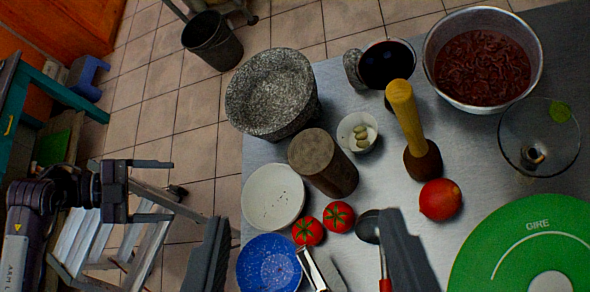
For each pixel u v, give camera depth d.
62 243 1.253
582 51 0.621
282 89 0.823
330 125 0.803
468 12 0.667
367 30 1.986
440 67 0.697
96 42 2.874
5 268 0.451
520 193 0.591
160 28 2.820
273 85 0.833
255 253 0.746
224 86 2.263
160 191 1.787
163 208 1.398
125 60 2.864
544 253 0.408
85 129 2.753
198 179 2.074
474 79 0.656
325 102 0.830
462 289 0.444
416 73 0.764
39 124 2.672
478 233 0.467
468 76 0.666
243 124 0.746
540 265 0.405
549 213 0.428
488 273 0.434
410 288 0.150
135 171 2.318
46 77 2.169
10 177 2.433
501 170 0.620
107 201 0.605
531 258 0.414
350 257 0.679
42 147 2.521
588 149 0.559
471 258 0.454
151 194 1.310
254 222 0.760
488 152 0.642
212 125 2.182
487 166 0.634
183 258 1.917
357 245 0.682
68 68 3.143
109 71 2.911
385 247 0.192
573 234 0.402
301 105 0.704
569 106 0.597
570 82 0.614
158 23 2.863
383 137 0.743
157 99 2.490
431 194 0.592
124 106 2.629
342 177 0.661
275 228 0.744
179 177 2.139
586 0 0.650
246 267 0.737
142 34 2.904
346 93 0.817
